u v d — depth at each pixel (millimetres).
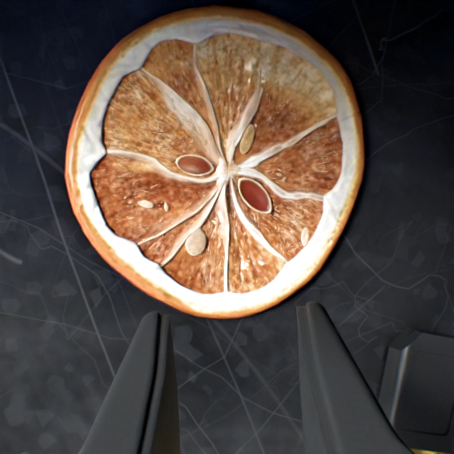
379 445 101
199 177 190
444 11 198
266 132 192
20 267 186
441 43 198
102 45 188
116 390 113
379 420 105
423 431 191
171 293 189
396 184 198
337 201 193
